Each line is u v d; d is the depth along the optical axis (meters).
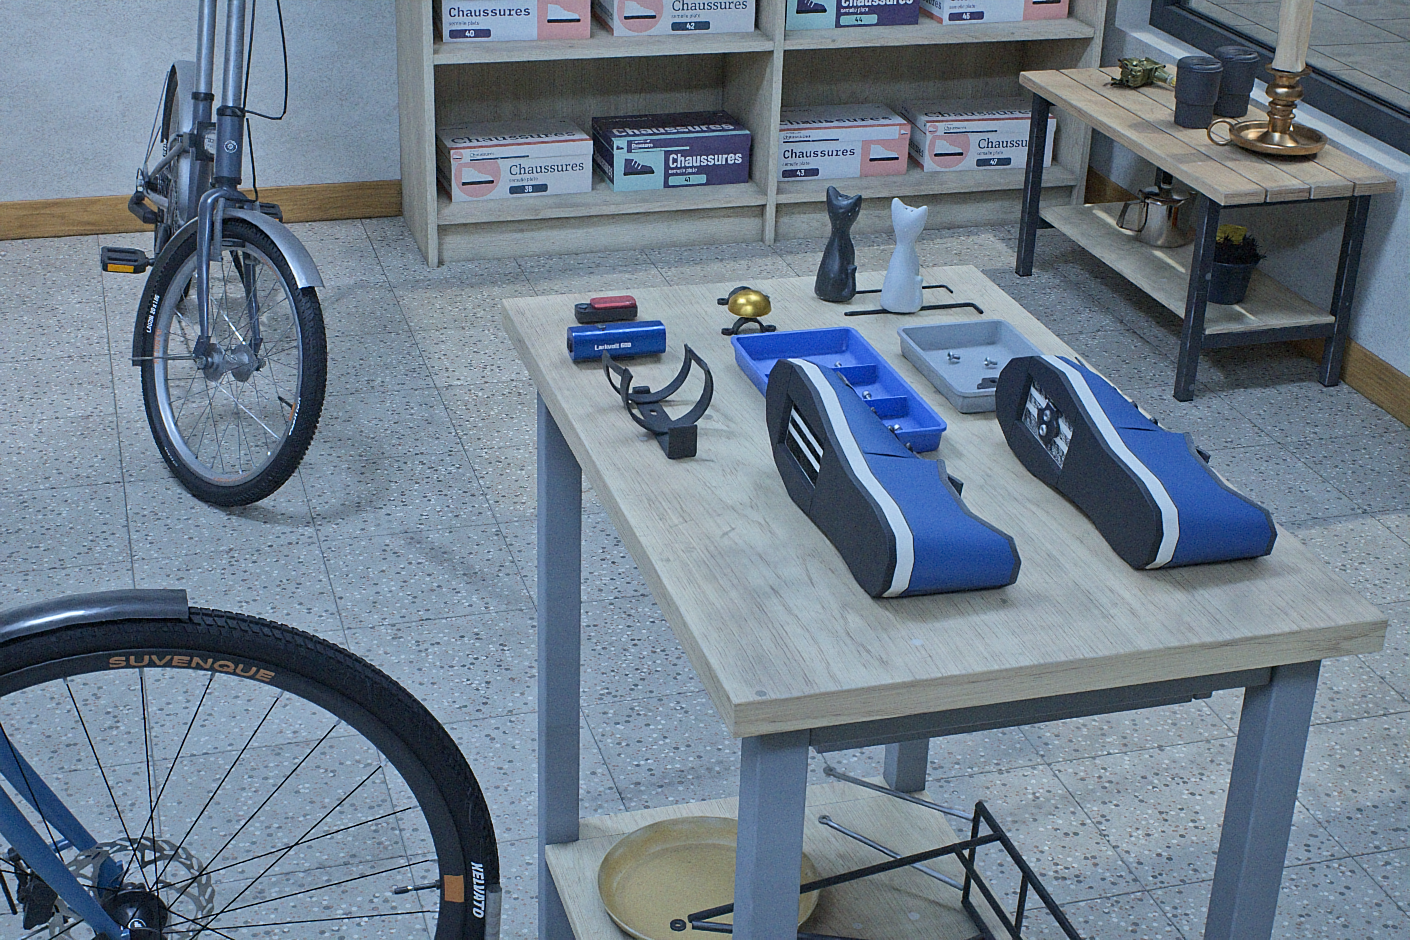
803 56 5.105
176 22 4.650
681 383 1.891
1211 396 4.146
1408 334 4.028
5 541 3.425
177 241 3.624
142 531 3.473
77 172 4.726
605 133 4.827
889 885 2.298
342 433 3.850
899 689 1.474
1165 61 4.827
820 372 1.717
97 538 3.445
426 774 1.980
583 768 2.880
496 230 4.700
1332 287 4.261
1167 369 4.266
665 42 4.629
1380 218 4.080
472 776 2.000
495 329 4.342
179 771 2.841
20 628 1.786
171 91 4.420
